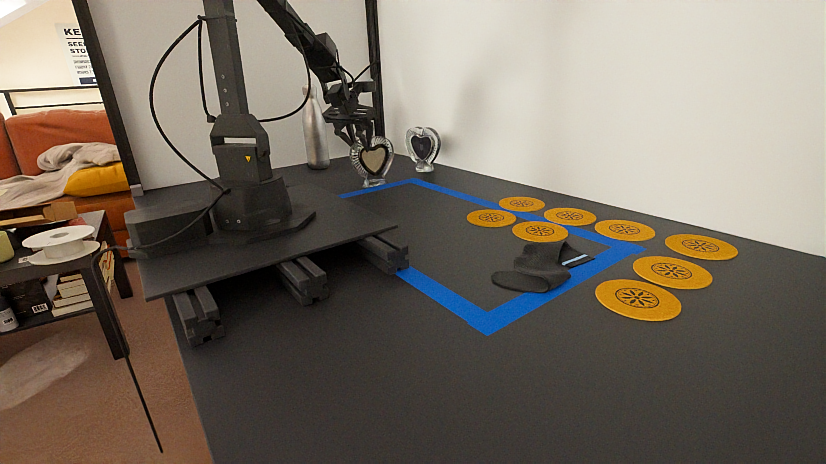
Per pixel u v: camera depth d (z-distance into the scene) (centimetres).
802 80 60.0
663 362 42.8
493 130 111.2
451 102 121.8
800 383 39.3
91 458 118.1
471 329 49.5
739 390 38.8
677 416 36.3
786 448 33.0
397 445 34.8
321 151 130.8
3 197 213.8
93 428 128.2
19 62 418.8
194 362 46.0
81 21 97.8
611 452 33.3
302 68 133.9
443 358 44.8
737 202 70.3
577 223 79.4
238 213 67.5
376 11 140.0
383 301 56.3
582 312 51.9
